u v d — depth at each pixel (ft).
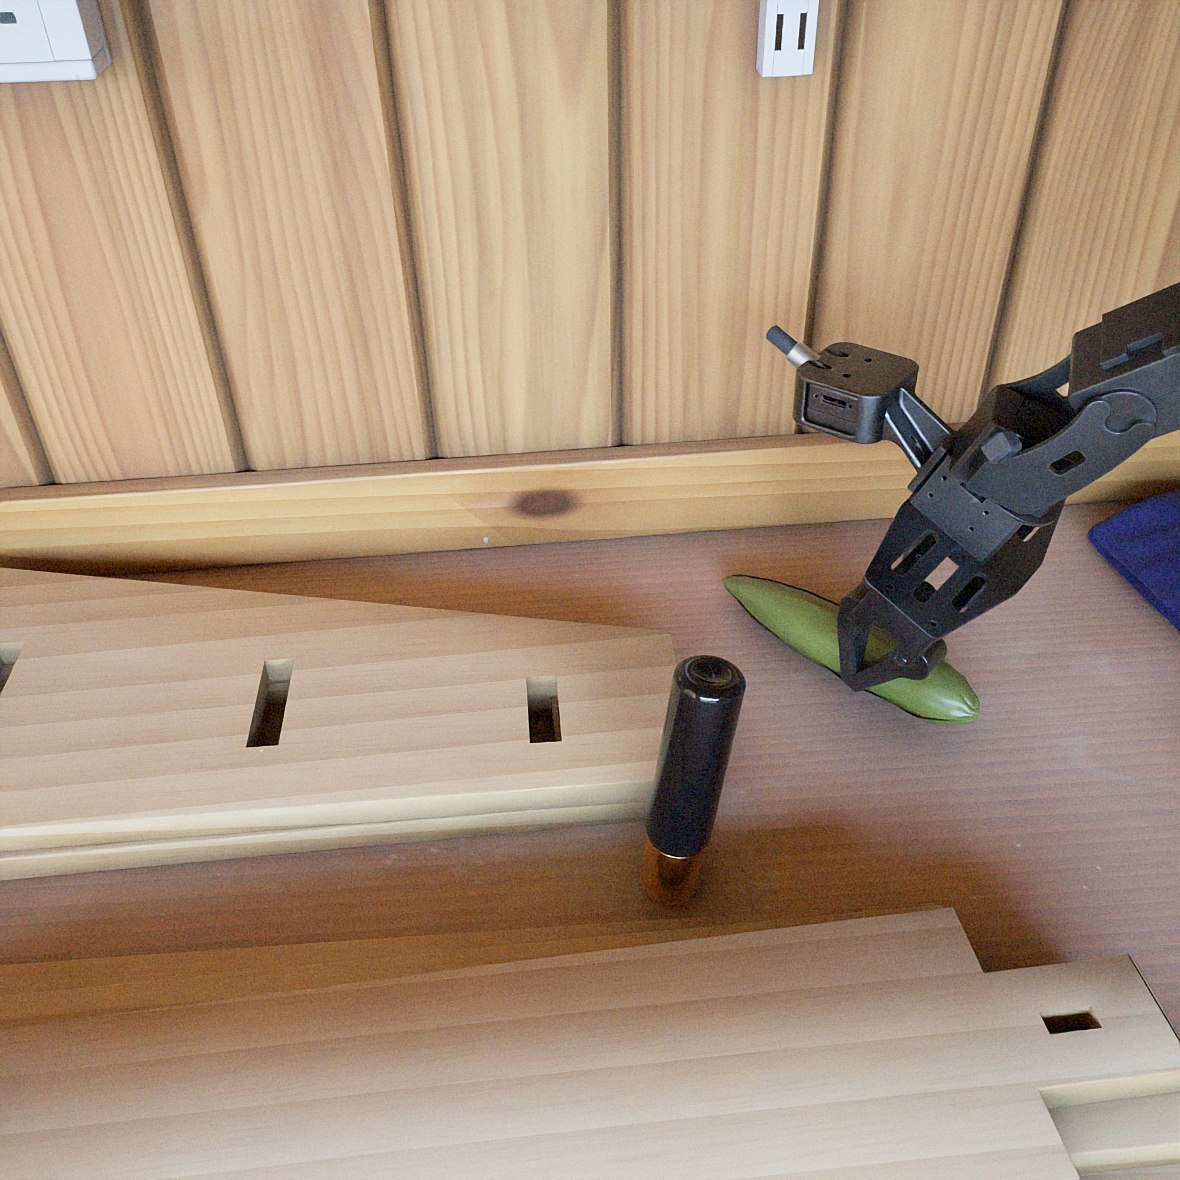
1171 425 1.498
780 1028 1.424
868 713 2.067
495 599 2.351
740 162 2.104
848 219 2.189
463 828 1.848
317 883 1.797
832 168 2.146
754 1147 1.310
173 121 1.979
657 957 1.507
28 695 2.008
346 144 2.021
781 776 1.952
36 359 2.204
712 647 2.218
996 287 2.303
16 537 2.364
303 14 1.894
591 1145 1.315
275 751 1.887
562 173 2.086
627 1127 1.331
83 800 1.813
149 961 1.636
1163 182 2.206
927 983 1.469
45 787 1.836
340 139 2.015
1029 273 2.291
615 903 1.755
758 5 1.950
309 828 1.821
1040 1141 1.309
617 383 2.366
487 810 1.830
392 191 2.077
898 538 1.752
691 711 1.532
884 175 2.145
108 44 1.895
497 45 1.949
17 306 2.139
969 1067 1.380
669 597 2.344
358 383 2.295
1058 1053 1.392
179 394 2.274
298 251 2.125
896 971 1.483
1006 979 1.471
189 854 1.822
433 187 2.079
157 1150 1.324
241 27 1.897
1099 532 2.412
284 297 2.175
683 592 2.356
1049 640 2.213
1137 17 2.022
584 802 1.836
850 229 2.201
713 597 2.341
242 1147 1.324
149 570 2.443
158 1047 1.424
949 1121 1.329
